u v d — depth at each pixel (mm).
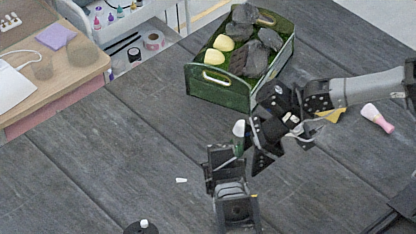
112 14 3245
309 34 2968
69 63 2971
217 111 2746
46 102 2875
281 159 2602
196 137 2676
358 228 2422
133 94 2814
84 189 2560
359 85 2149
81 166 2620
